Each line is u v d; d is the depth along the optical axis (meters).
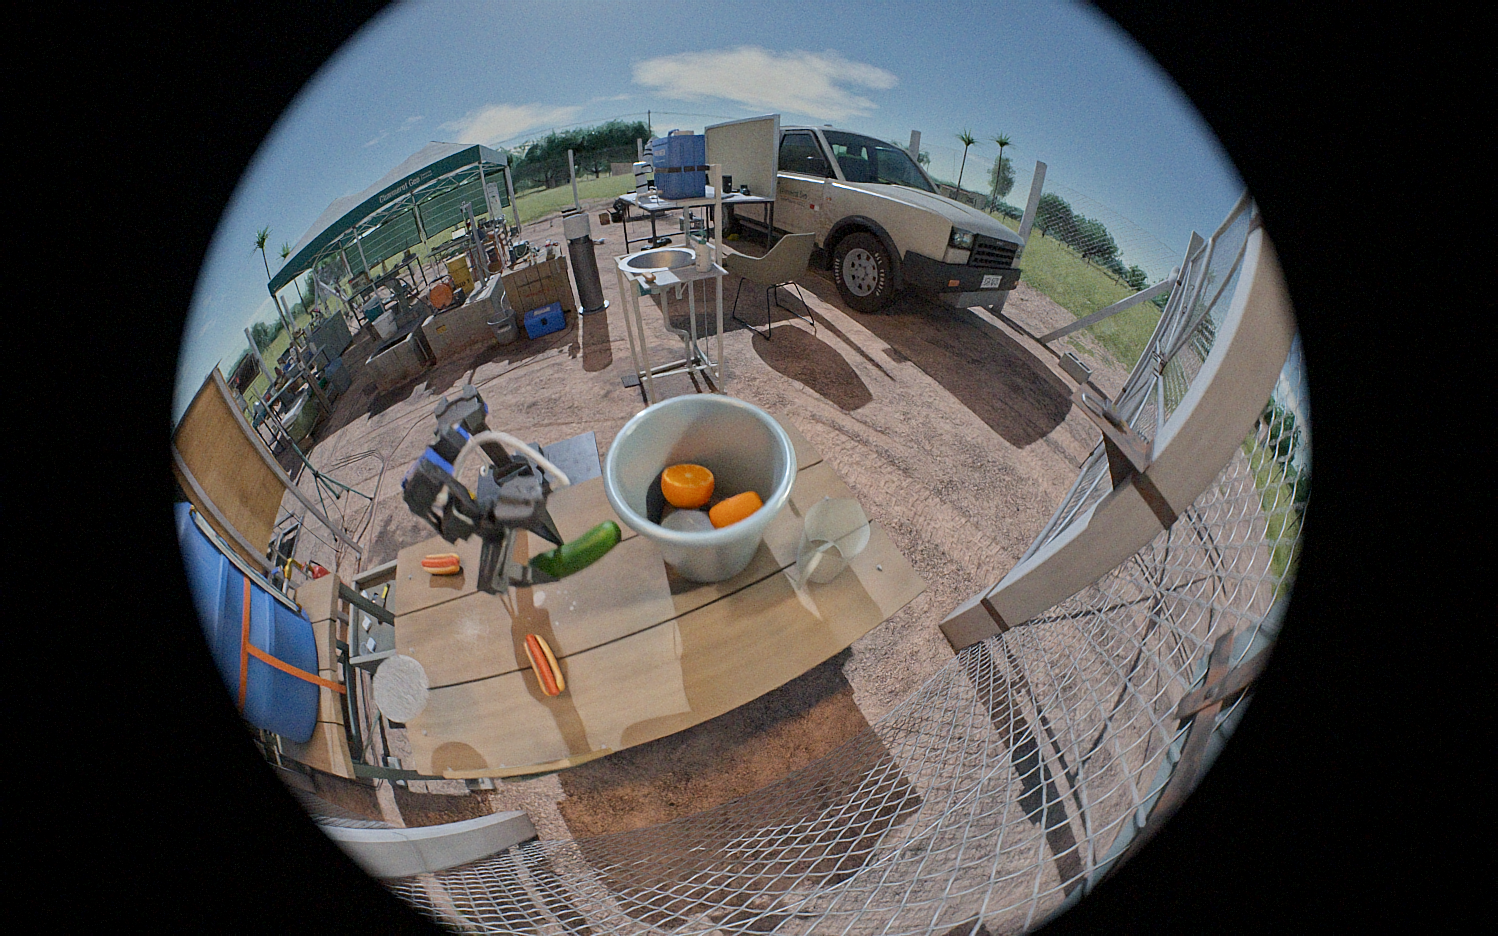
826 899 0.388
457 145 2.382
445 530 0.260
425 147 2.323
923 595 1.251
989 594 0.890
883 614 0.581
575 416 1.960
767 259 2.163
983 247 2.071
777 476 0.536
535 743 0.382
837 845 0.577
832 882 0.451
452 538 0.271
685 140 1.032
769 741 0.892
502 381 2.236
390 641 0.761
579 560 0.404
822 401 2.078
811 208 2.863
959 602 1.212
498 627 0.524
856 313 2.983
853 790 0.737
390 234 3.659
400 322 2.396
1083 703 0.730
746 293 3.198
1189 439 0.250
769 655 0.536
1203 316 0.355
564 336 2.657
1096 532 0.503
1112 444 0.478
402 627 0.464
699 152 1.096
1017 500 1.562
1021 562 1.206
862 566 0.653
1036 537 1.393
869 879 0.435
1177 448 0.281
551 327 2.671
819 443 1.837
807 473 0.817
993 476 1.685
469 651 0.476
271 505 0.488
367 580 0.899
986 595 0.902
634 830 0.614
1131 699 0.602
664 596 0.608
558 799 0.650
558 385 2.177
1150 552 1.171
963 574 1.300
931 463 1.750
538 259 2.595
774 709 0.975
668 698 0.477
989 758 0.715
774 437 0.537
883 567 0.650
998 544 1.388
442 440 0.299
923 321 2.997
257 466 0.415
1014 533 1.423
